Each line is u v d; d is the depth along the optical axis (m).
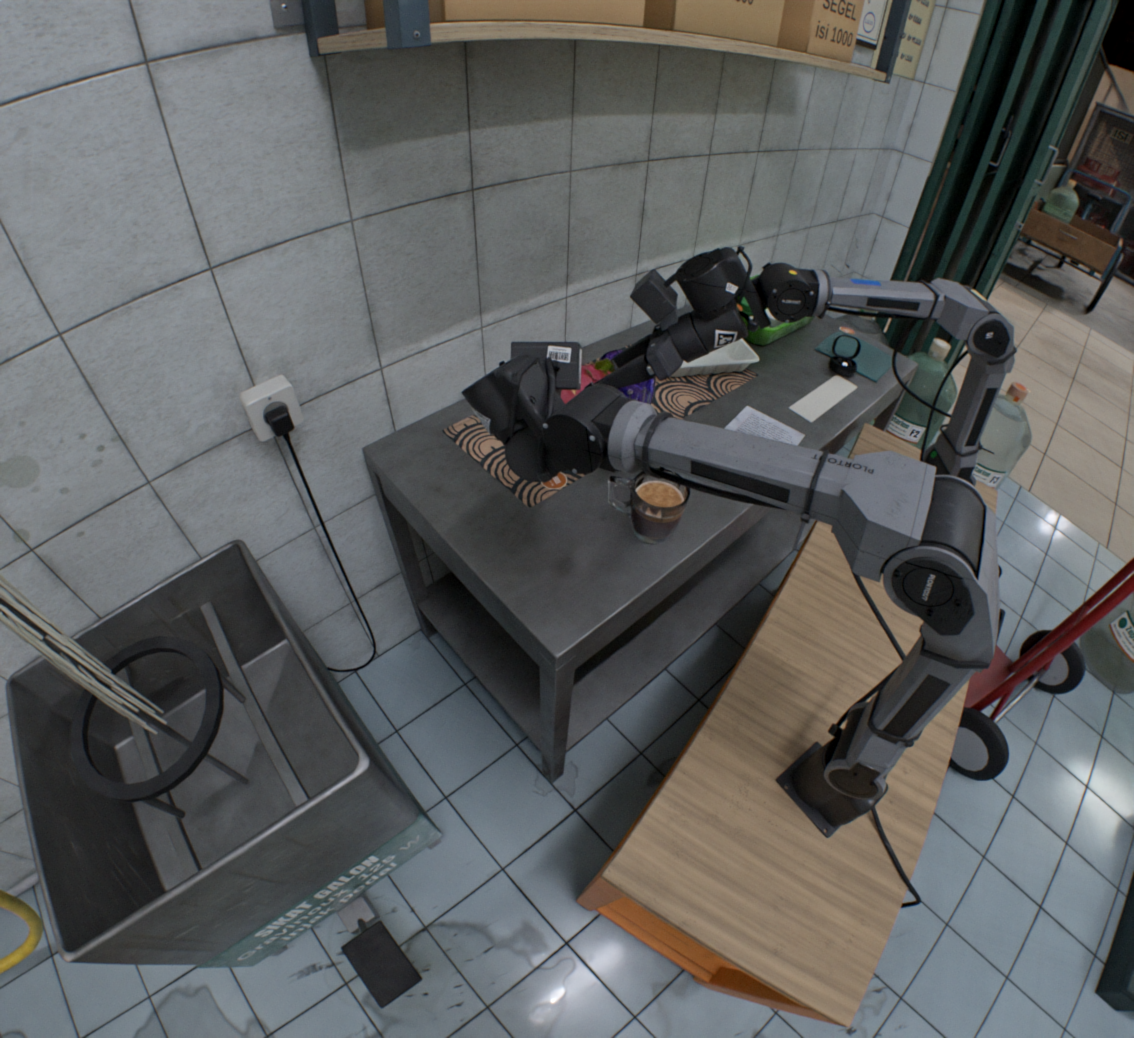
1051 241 3.082
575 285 1.014
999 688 1.011
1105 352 2.859
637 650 1.187
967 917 0.900
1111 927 0.826
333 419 0.842
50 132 0.357
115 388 0.566
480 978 0.871
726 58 0.848
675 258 1.154
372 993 0.729
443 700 1.264
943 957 0.852
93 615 0.710
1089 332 3.065
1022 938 0.850
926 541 0.284
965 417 0.673
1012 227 1.390
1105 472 1.939
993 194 1.379
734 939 0.473
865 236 1.757
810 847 0.534
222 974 0.821
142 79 0.385
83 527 0.630
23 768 0.533
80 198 0.416
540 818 1.090
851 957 0.451
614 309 1.133
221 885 0.518
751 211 1.221
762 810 0.565
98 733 0.784
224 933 0.604
